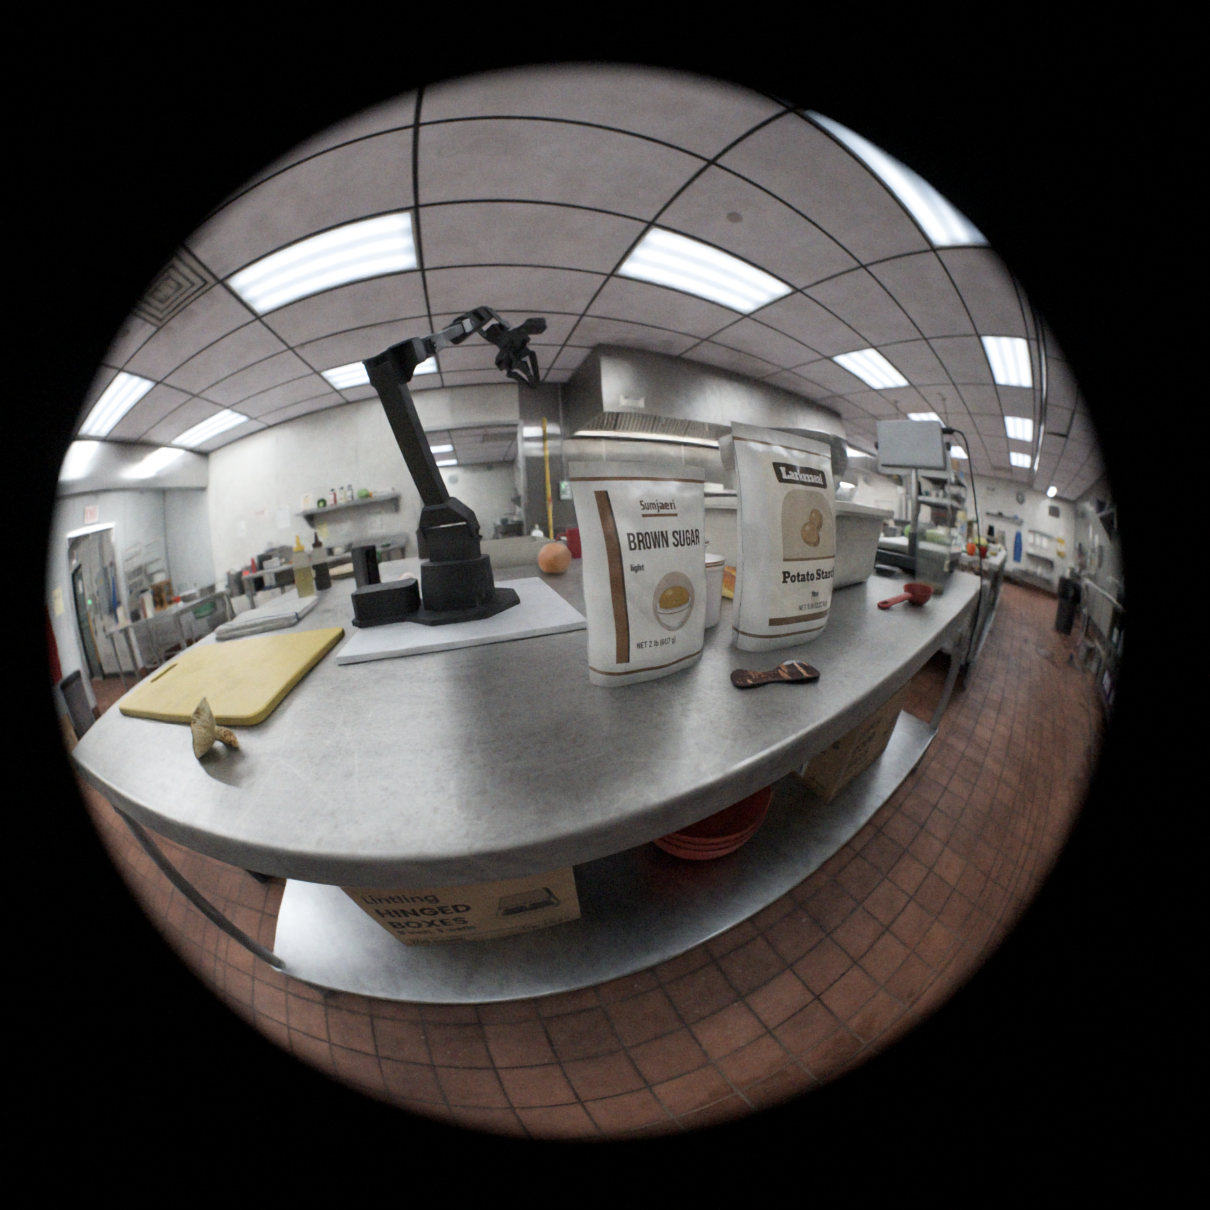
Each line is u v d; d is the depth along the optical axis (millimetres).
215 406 1452
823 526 334
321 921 372
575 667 356
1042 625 1415
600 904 570
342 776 182
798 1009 235
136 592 1467
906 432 593
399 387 349
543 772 205
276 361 1460
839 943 390
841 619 427
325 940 323
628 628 294
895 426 624
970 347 756
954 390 1565
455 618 479
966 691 1222
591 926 511
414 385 3046
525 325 568
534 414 3733
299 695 284
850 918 454
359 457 3195
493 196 707
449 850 140
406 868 132
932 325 887
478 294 1630
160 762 103
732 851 667
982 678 1253
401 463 3394
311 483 3048
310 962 235
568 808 174
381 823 149
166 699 183
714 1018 305
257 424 2369
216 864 426
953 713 1109
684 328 2273
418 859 133
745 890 542
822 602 345
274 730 216
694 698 281
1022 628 1609
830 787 725
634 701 285
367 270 1006
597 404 2925
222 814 103
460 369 2907
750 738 218
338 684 317
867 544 577
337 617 590
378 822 150
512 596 581
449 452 6577
